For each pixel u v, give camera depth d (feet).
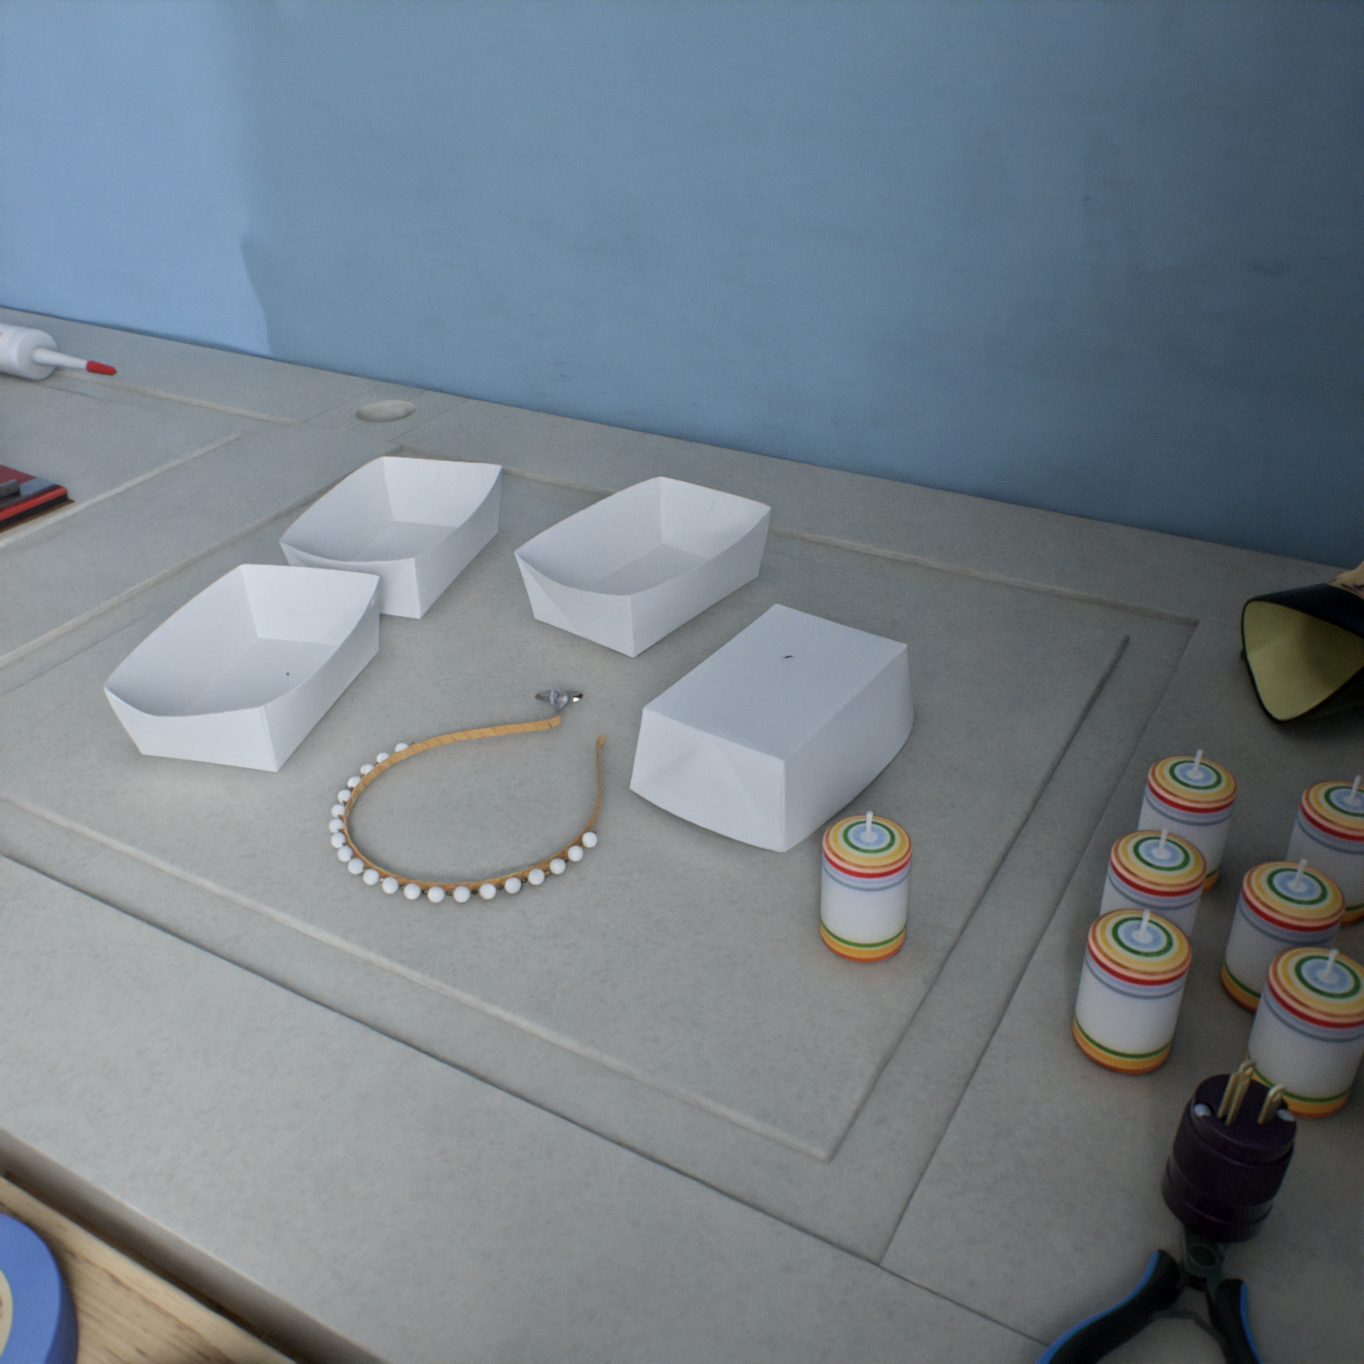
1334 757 2.415
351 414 4.006
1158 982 1.725
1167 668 2.719
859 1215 1.671
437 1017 1.973
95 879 2.260
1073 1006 1.928
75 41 4.312
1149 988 1.730
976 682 2.672
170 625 2.662
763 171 3.341
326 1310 1.563
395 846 2.290
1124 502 3.279
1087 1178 1.684
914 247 3.239
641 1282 1.581
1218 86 2.753
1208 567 3.036
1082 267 3.063
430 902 2.167
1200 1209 1.565
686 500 3.156
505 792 2.410
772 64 3.200
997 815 2.313
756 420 3.699
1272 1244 1.599
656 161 3.476
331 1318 1.554
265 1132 1.781
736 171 3.377
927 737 2.516
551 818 2.343
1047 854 2.242
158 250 4.583
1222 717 2.532
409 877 2.220
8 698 2.728
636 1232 1.638
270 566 2.844
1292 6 2.624
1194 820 2.032
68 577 3.161
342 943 2.097
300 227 4.206
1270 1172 1.512
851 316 3.408
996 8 2.894
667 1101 1.830
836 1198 1.693
